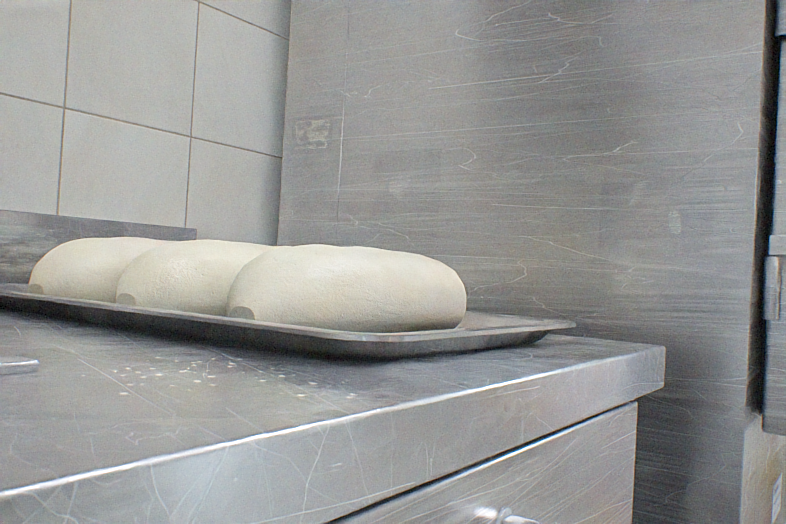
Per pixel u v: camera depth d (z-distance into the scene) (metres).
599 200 0.883
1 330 0.506
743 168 0.796
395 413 0.312
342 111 1.112
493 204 0.963
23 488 0.179
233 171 1.163
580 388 0.501
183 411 0.275
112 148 0.981
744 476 0.795
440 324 0.643
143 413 0.267
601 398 0.540
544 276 0.918
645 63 0.860
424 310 0.610
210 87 1.117
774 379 0.829
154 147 1.037
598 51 0.892
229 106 1.150
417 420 0.327
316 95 1.143
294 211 1.158
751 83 0.795
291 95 1.172
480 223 0.972
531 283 0.928
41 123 0.898
